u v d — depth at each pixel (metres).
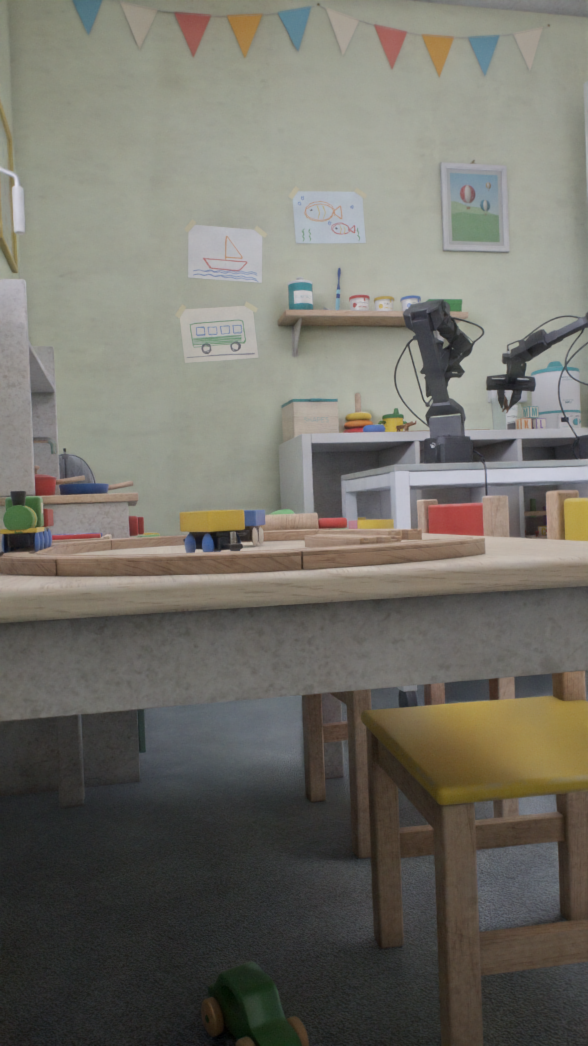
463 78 2.964
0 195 2.159
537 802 1.349
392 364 2.919
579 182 3.063
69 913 1.031
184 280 2.765
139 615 0.508
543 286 3.037
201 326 2.777
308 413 2.651
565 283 3.055
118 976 0.885
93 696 0.503
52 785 1.501
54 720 1.500
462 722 0.871
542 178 3.032
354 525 1.253
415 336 2.062
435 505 1.412
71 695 0.500
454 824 0.676
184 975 0.882
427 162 2.939
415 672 0.546
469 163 2.972
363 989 0.843
